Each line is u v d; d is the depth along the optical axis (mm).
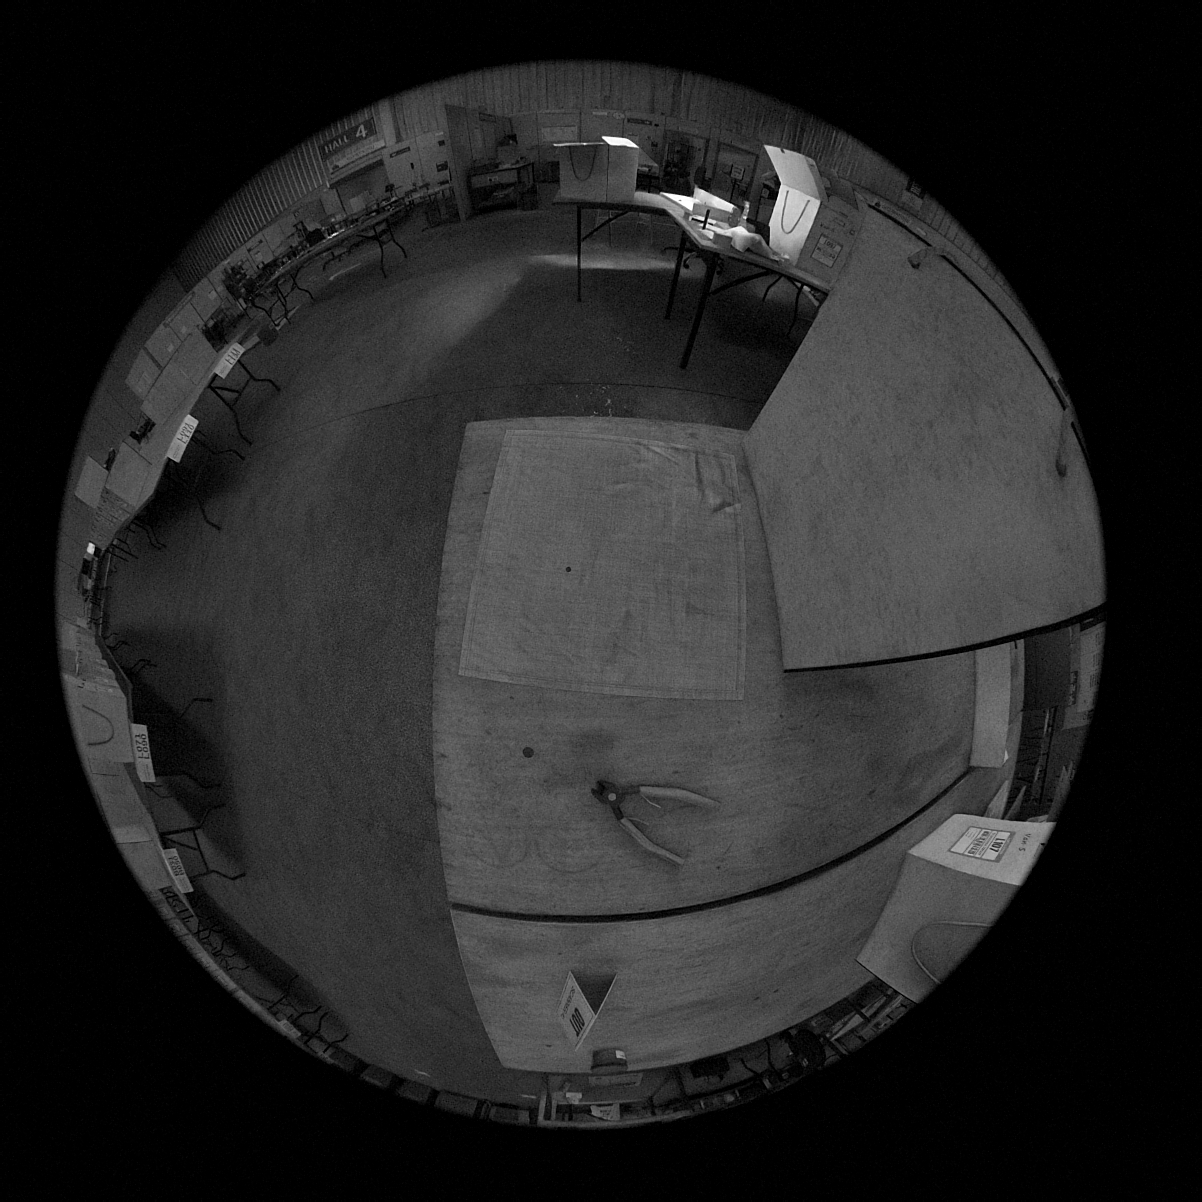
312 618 1150
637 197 947
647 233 2109
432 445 1334
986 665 310
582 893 301
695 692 360
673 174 3744
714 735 349
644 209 899
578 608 383
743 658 369
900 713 342
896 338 115
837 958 209
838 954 214
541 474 424
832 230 432
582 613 382
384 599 1170
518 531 405
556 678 365
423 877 907
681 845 316
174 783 795
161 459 629
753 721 351
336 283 2148
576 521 408
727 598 386
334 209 3534
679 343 1514
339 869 876
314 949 649
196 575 1207
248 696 1051
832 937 236
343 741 1034
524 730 352
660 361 1465
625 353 1476
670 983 246
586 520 408
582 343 1497
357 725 1053
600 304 1613
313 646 1121
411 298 1745
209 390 1898
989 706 276
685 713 356
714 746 346
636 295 1656
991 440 64
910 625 167
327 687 1083
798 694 357
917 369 109
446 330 1570
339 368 1549
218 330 2614
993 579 84
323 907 788
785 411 311
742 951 257
